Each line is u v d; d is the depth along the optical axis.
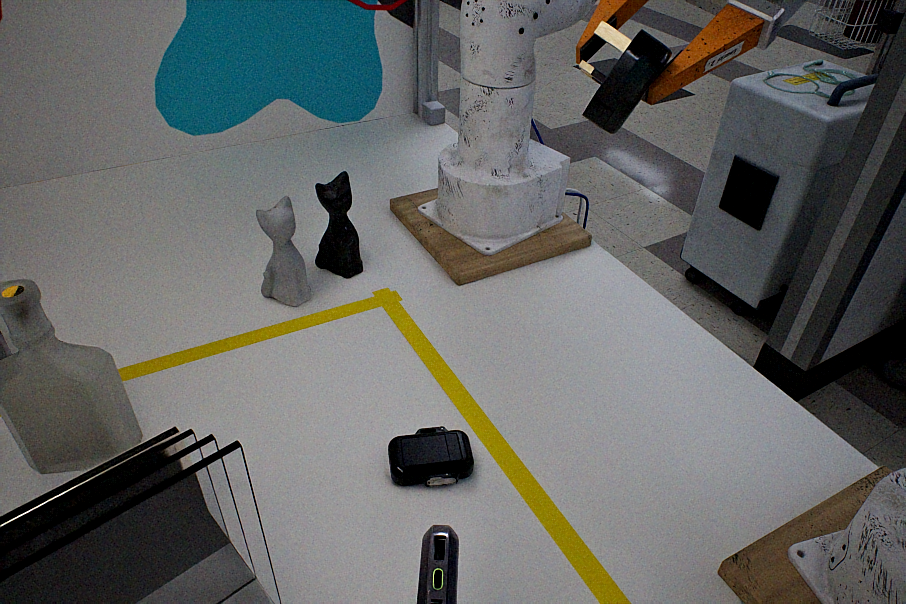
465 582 0.468
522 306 0.712
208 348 0.645
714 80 3.560
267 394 0.601
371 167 0.948
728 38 0.380
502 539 0.495
